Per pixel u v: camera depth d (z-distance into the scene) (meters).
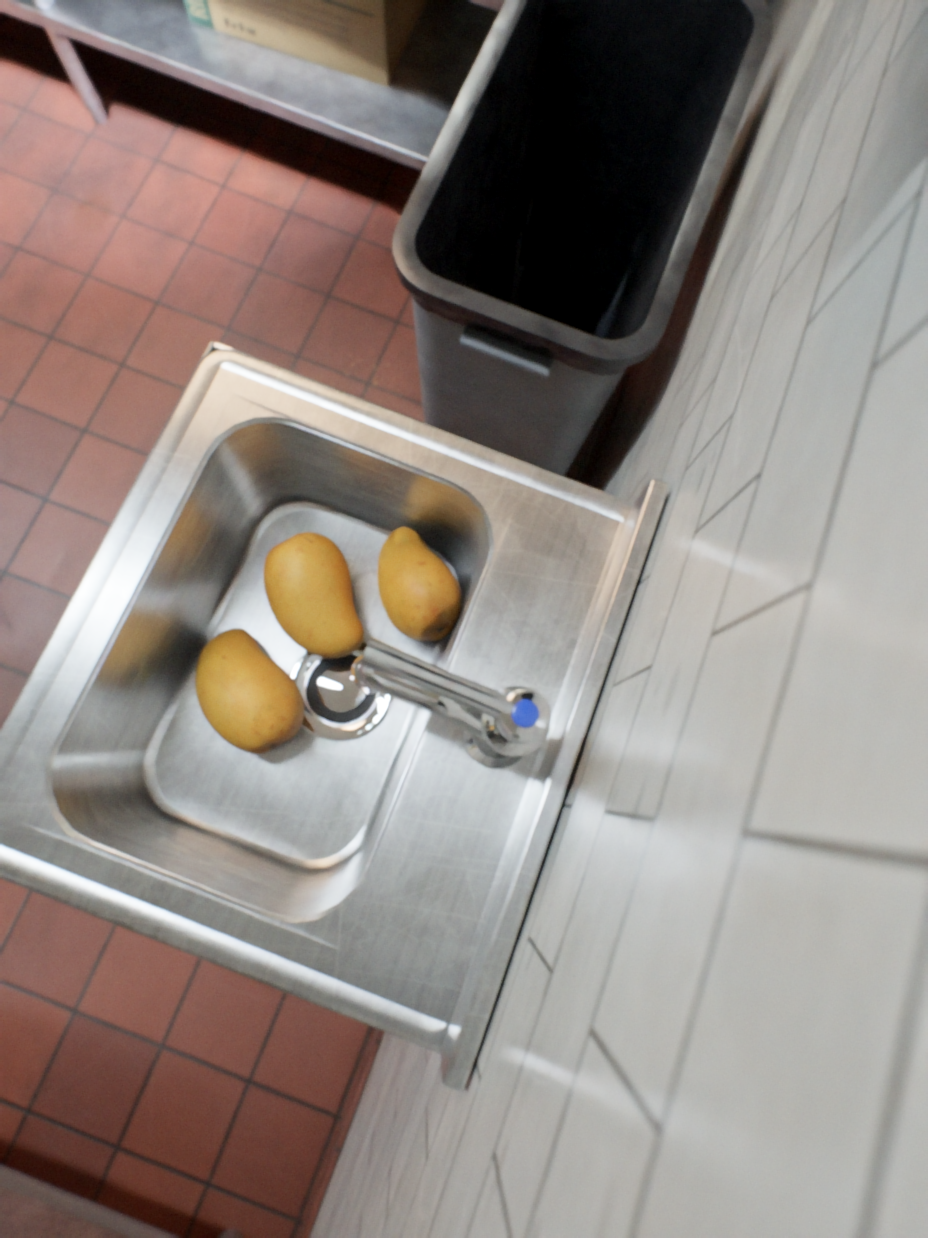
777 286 0.416
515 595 0.518
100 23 1.354
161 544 0.510
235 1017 1.227
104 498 1.410
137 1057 1.203
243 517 0.613
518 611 0.516
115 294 1.508
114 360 1.476
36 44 1.631
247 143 1.613
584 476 1.406
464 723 0.407
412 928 0.464
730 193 0.860
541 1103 0.277
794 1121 0.134
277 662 0.617
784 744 0.194
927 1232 0.099
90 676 0.486
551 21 0.882
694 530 0.388
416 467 0.535
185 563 0.548
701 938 0.198
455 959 0.462
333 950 0.458
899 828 0.136
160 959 1.238
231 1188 1.172
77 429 1.438
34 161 1.565
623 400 1.309
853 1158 0.117
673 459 0.540
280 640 0.622
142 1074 1.198
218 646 0.574
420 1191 0.433
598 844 0.338
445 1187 0.376
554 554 0.527
